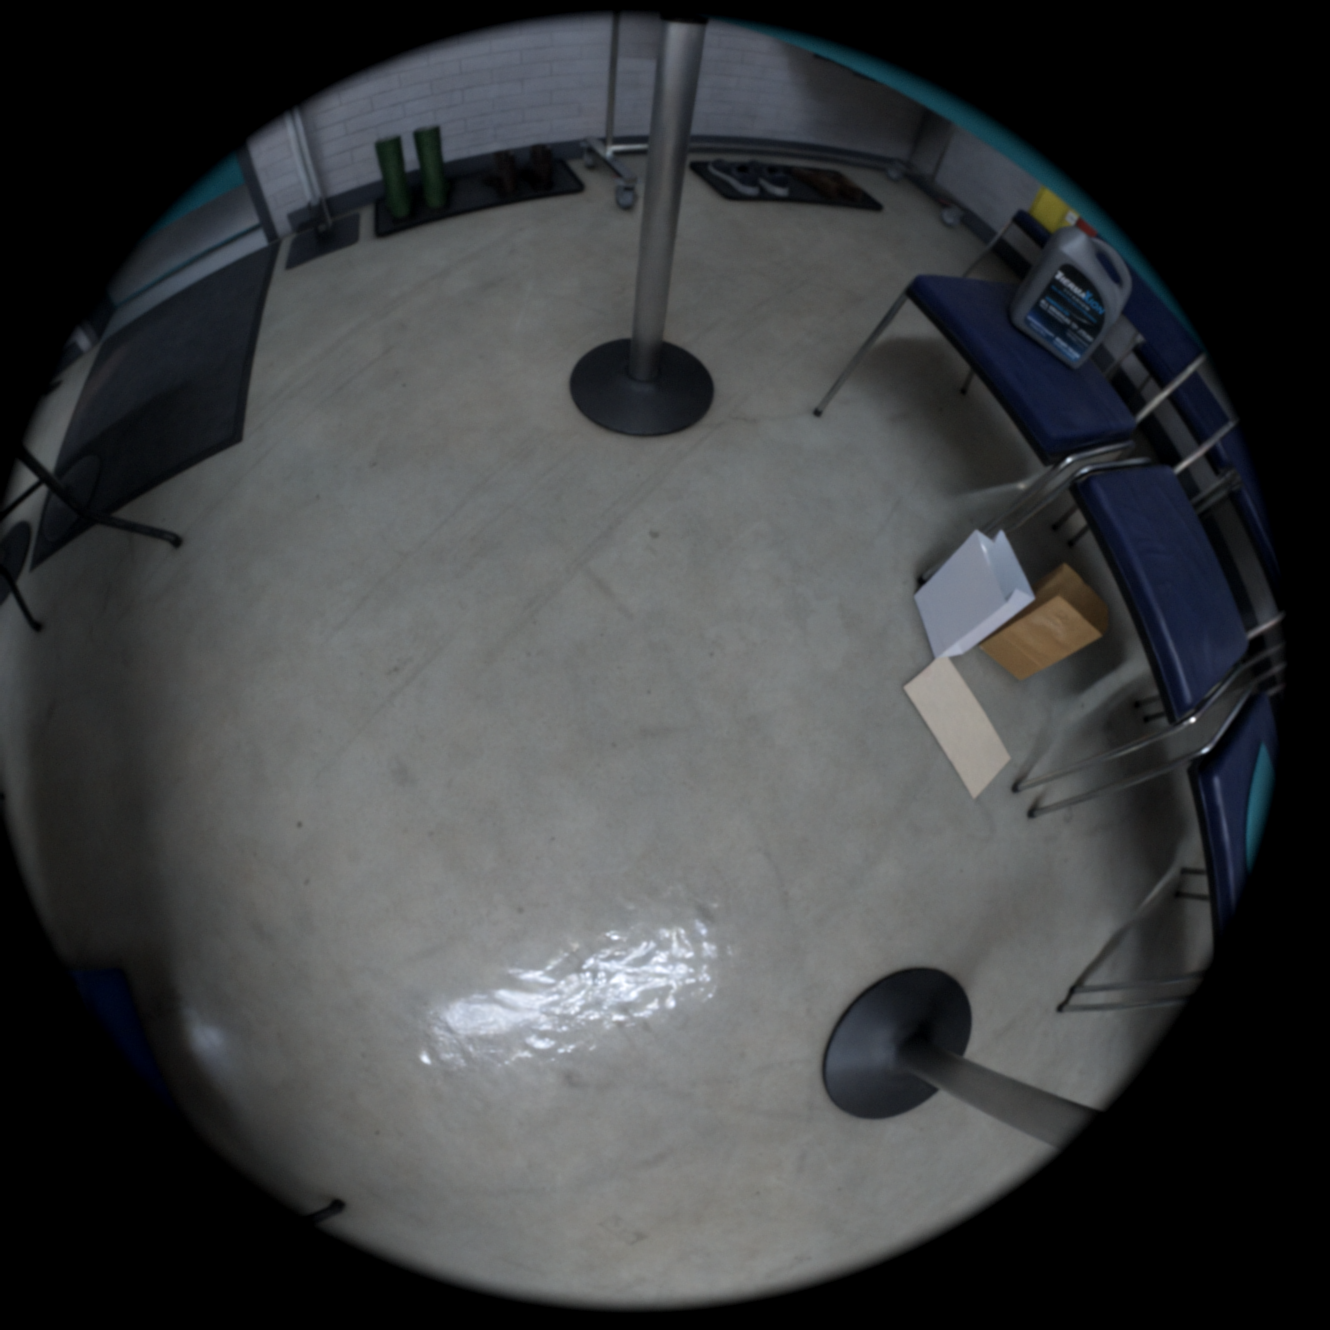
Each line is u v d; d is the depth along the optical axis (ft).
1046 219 3.370
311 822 2.895
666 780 3.115
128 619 3.173
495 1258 2.009
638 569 3.491
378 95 3.486
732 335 4.234
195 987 2.446
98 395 3.922
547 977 2.741
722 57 4.053
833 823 3.085
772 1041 2.671
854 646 3.425
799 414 3.989
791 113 5.075
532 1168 2.321
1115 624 3.669
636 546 3.539
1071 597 2.861
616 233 4.704
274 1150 2.111
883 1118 2.447
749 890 2.949
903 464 3.924
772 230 4.943
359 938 2.715
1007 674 3.442
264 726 3.041
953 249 5.378
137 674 3.054
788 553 3.594
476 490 3.608
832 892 2.961
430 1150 2.301
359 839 2.894
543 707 3.199
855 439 3.957
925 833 3.085
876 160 5.974
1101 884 2.988
